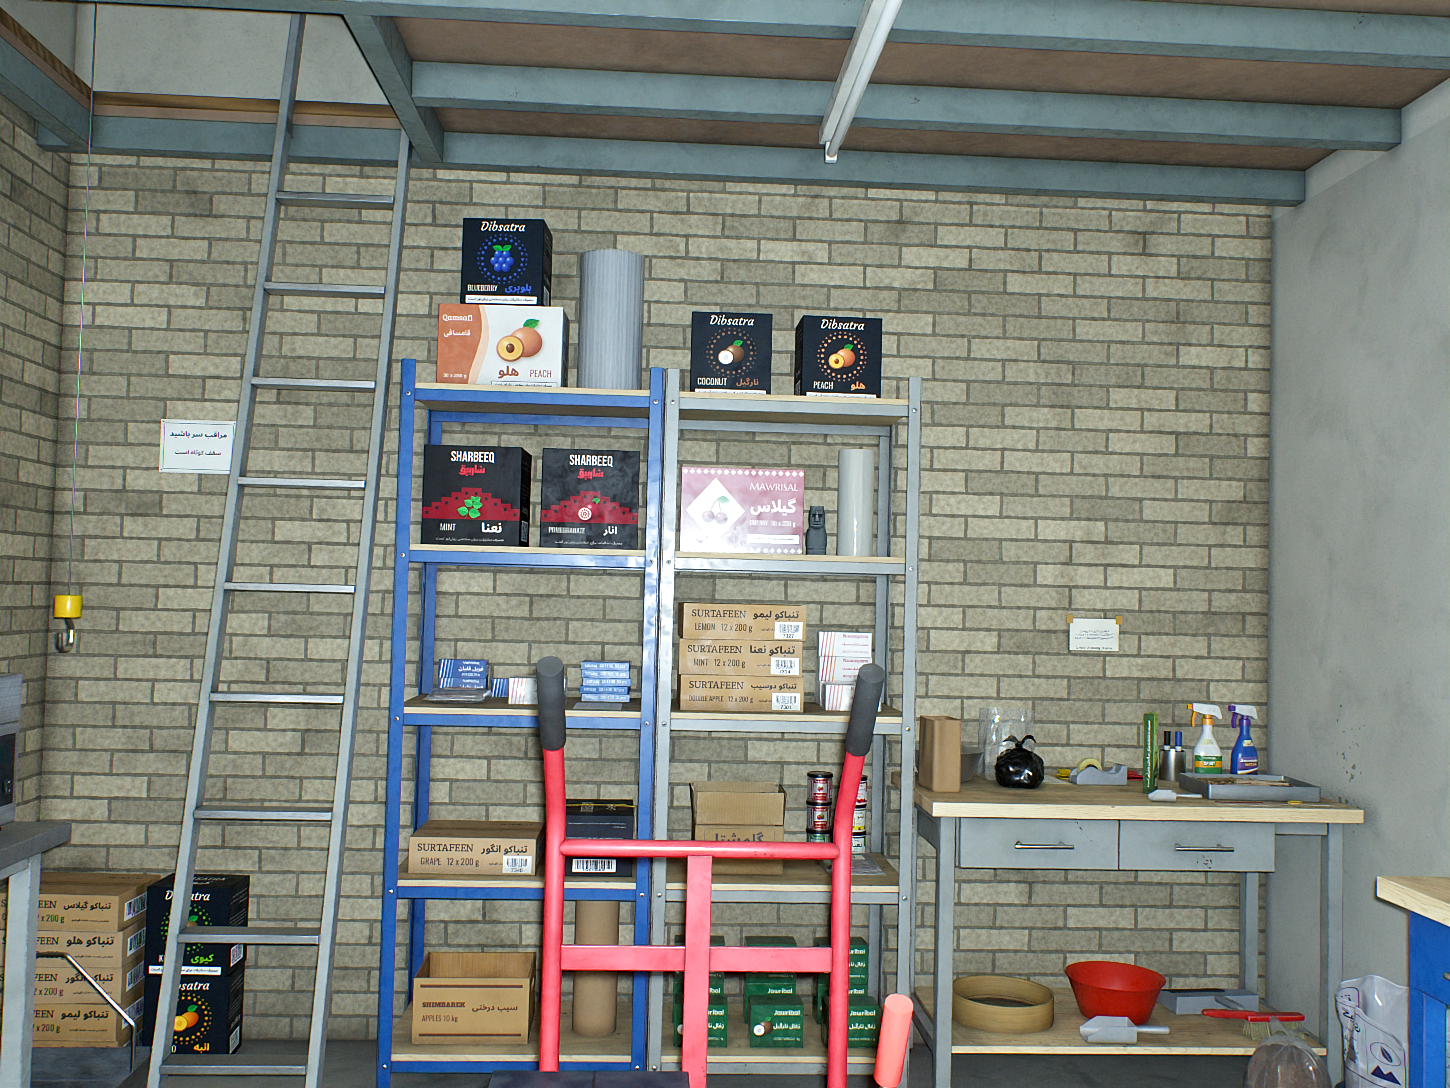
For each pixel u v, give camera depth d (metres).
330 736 3.633
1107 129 3.141
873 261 3.776
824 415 3.548
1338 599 3.415
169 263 3.657
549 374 3.367
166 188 3.665
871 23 2.505
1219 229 3.840
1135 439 3.801
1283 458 3.736
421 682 3.630
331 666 3.640
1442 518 2.975
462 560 3.237
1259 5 2.659
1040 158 3.611
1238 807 3.199
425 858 3.275
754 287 3.752
